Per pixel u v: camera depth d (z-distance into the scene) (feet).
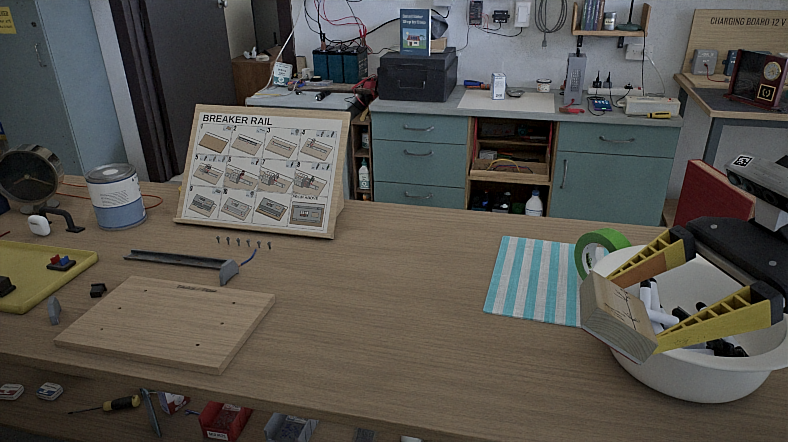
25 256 3.827
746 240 1.654
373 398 2.600
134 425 5.220
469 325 3.086
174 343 2.898
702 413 2.484
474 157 9.503
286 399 2.602
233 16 15.639
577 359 2.821
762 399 2.552
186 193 4.268
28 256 3.826
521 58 9.320
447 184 8.976
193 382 2.711
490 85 9.314
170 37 11.920
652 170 8.110
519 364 2.795
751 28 8.231
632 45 8.727
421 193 9.156
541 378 2.703
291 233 4.005
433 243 3.934
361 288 3.433
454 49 9.241
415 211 4.406
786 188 1.496
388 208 4.463
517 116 8.128
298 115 4.180
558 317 3.117
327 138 4.102
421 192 9.148
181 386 2.705
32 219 4.054
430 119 8.561
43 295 3.350
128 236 4.094
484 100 8.724
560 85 9.365
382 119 8.745
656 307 2.803
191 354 2.818
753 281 1.580
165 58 11.808
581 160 8.292
